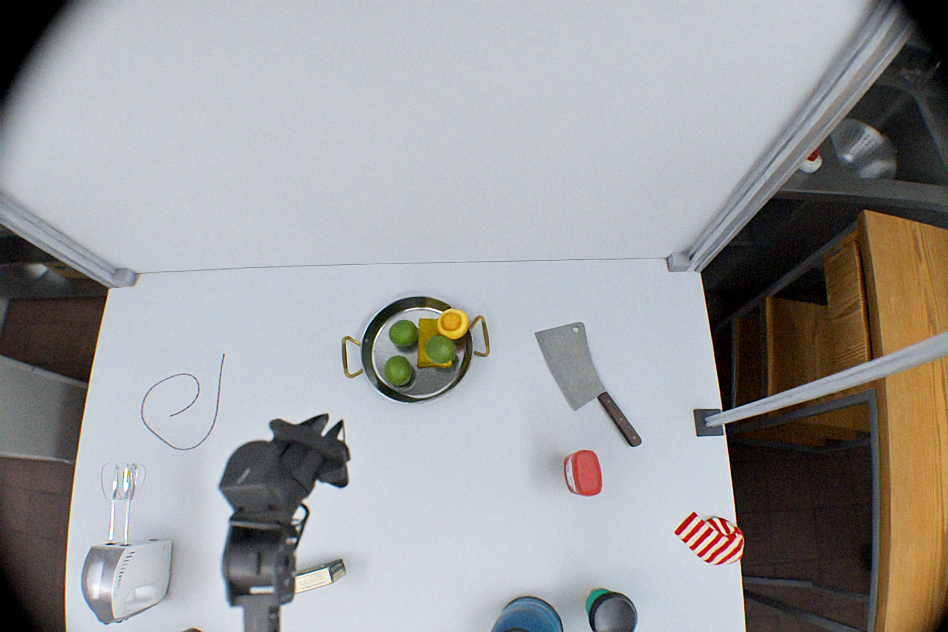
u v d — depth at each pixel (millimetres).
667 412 1034
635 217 964
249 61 571
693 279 1127
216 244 1034
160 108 633
